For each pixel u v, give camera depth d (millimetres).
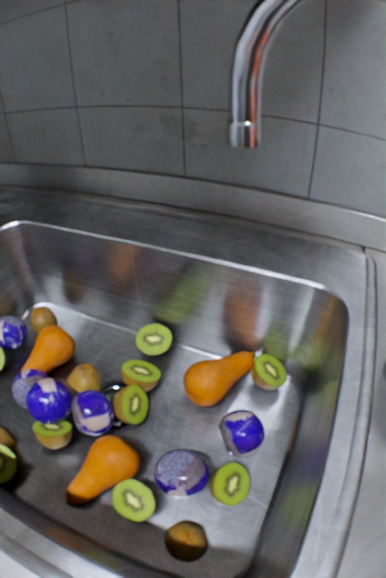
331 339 442
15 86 553
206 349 593
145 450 468
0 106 596
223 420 444
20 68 522
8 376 561
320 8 317
